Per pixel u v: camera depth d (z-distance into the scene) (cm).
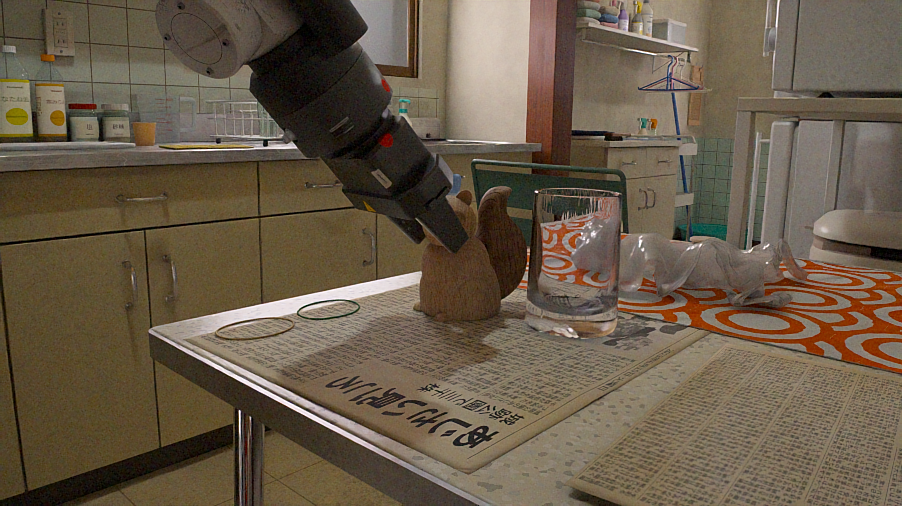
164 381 159.5
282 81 46.7
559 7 248.8
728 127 485.8
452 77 288.1
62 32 175.8
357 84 48.7
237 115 218.8
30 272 134.7
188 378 50.7
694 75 469.8
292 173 178.6
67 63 180.0
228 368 47.2
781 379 45.3
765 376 45.9
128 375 152.8
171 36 44.2
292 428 41.3
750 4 464.3
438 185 52.3
